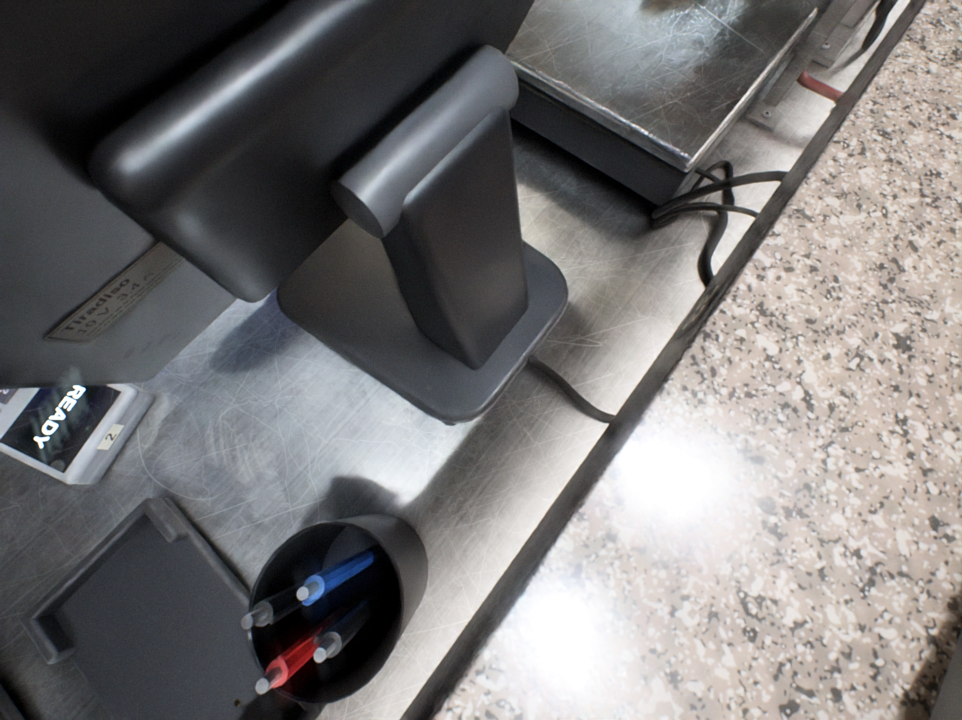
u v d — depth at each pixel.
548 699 0.107
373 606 0.226
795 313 0.145
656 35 0.392
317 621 0.270
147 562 0.294
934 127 0.174
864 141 0.171
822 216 0.159
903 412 0.133
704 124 0.353
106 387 0.325
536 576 0.117
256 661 0.202
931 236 0.155
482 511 0.317
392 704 0.276
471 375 0.332
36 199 0.090
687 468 0.127
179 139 0.094
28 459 0.307
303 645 0.190
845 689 0.108
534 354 0.361
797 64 0.413
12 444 0.310
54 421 0.315
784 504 0.123
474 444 0.335
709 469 0.127
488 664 0.110
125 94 0.089
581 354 0.361
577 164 0.433
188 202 0.102
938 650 0.111
